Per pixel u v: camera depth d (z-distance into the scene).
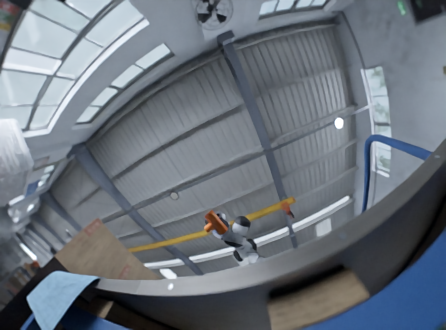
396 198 0.079
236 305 0.110
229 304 0.109
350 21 1.982
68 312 0.096
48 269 0.206
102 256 0.594
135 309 0.146
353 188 5.408
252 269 0.106
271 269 0.098
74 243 0.466
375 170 3.665
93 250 0.558
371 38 1.787
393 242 0.091
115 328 0.083
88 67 1.429
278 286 0.094
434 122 1.200
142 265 0.851
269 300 0.091
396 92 1.941
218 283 0.104
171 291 0.108
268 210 4.287
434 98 1.025
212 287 0.102
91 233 0.603
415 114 1.640
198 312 0.123
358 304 0.052
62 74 1.150
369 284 0.140
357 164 4.679
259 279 0.094
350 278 0.072
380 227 0.076
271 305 0.086
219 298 0.101
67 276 0.154
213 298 0.102
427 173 0.067
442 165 0.057
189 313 0.127
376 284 0.154
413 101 1.571
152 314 0.147
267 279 0.091
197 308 0.116
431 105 1.151
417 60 1.035
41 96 1.070
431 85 0.983
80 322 0.082
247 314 0.126
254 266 0.108
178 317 0.140
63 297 0.090
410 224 0.083
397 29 1.052
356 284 0.065
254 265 0.109
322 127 3.148
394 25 1.053
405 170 2.381
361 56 2.401
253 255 0.837
